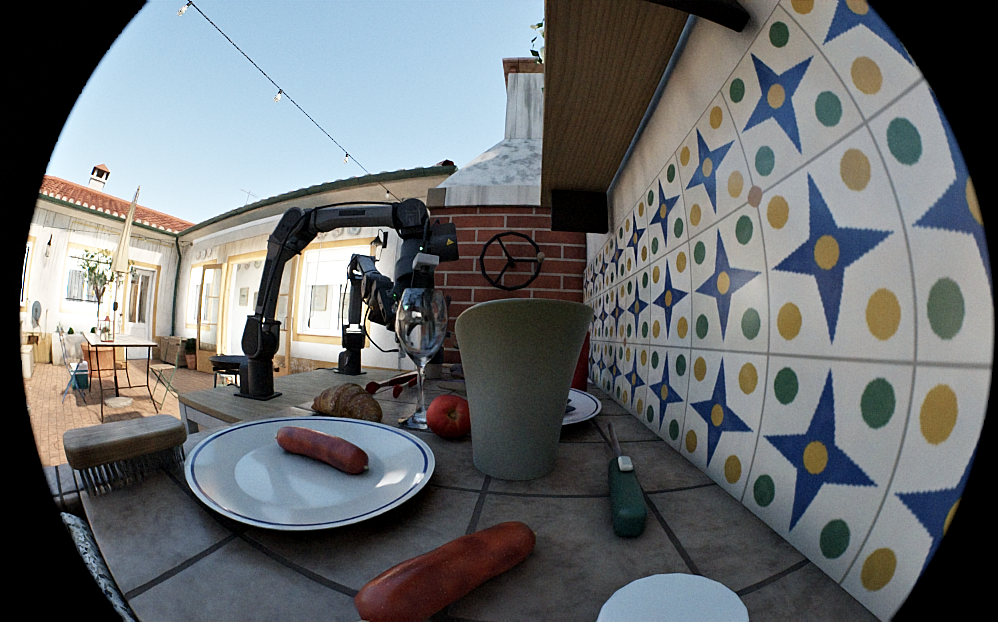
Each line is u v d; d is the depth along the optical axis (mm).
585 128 490
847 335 100
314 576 104
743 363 218
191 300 4106
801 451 127
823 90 69
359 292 980
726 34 148
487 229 1225
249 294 5194
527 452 272
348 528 161
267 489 168
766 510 144
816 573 61
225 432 217
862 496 58
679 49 254
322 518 147
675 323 373
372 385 607
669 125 357
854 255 90
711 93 225
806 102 91
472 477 275
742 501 178
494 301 251
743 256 219
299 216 503
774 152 148
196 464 139
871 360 77
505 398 267
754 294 205
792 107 108
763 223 184
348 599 95
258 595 69
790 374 154
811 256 131
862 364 85
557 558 153
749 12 95
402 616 72
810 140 104
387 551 146
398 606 75
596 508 216
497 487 256
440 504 218
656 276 444
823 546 71
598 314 886
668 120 357
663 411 389
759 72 125
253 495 152
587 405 546
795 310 152
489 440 278
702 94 244
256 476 180
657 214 427
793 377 150
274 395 530
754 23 100
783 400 158
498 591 122
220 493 126
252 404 448
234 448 206
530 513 212
